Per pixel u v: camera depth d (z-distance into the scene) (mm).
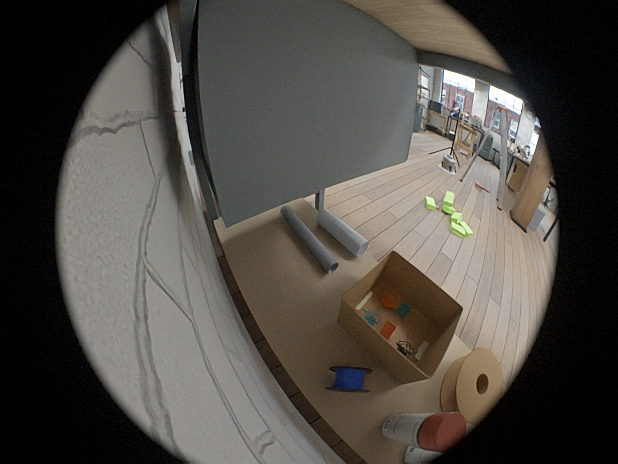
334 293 486
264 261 568
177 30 148
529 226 1040
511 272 654
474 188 1639
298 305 459
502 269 694
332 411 250
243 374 170
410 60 305
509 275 642
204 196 644
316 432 316
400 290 454
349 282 511
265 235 656
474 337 457
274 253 594
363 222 1065
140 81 83
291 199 341
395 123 407
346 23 183
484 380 170
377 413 232
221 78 161
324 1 140
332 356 354
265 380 285
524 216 961
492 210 1265
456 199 1353
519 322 388
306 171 328
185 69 294
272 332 399
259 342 563
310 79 229
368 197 1276
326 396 279
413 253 874
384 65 280
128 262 55
